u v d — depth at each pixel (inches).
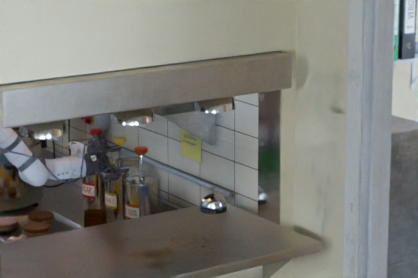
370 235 132.74
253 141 146.74
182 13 128.16
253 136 146.59
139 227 140.44
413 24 206.46
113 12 123.55
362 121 129.52
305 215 140.33
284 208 141.26
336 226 135.76
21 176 150.87
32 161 148.57
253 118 146.07
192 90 127.95
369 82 128.80
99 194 169.99
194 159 158.51
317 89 135.24
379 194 132.87
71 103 120.27
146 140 168.49
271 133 139.88
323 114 134.95
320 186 137.21
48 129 123.12
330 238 136.98
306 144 138.31
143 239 136.17
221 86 129.92
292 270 143.85
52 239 136.35
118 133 175.00
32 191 173.51
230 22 131.79
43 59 120.24
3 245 134.41
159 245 134.11
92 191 169.91
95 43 123.11
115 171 156.44
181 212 146.04
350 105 130.33
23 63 119.12
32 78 119.98
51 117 119.34
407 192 149.04
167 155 164.26
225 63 129.69
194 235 137.46
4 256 130.83
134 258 129.96
